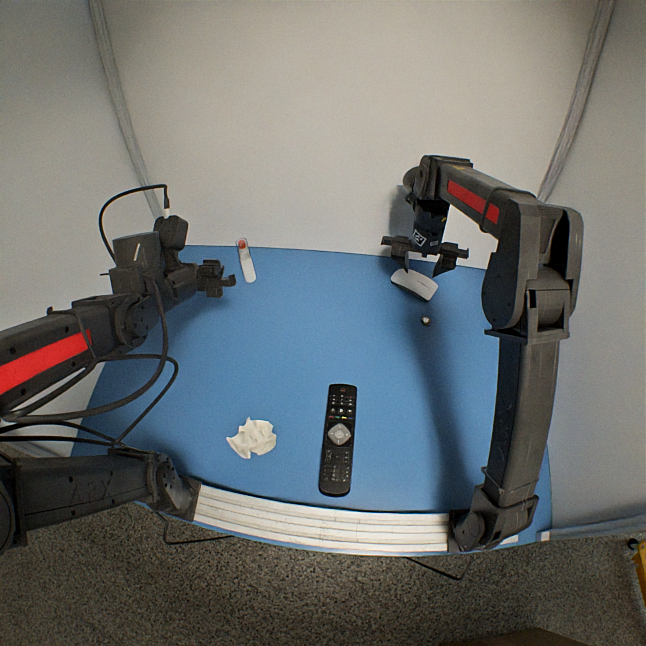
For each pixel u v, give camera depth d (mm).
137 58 363
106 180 486
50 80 251
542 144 427
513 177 505
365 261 733
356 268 718
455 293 672
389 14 305
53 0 165
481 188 273
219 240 763
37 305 365
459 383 538
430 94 413
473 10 264
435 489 426
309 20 328
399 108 447
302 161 563
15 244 299
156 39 337
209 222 715
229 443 458
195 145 541
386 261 733
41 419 129
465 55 337
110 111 426
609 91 241
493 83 364
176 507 316
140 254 308
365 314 637
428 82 395
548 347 232
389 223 662
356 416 507
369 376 552
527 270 214
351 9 306
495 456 273
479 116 424
